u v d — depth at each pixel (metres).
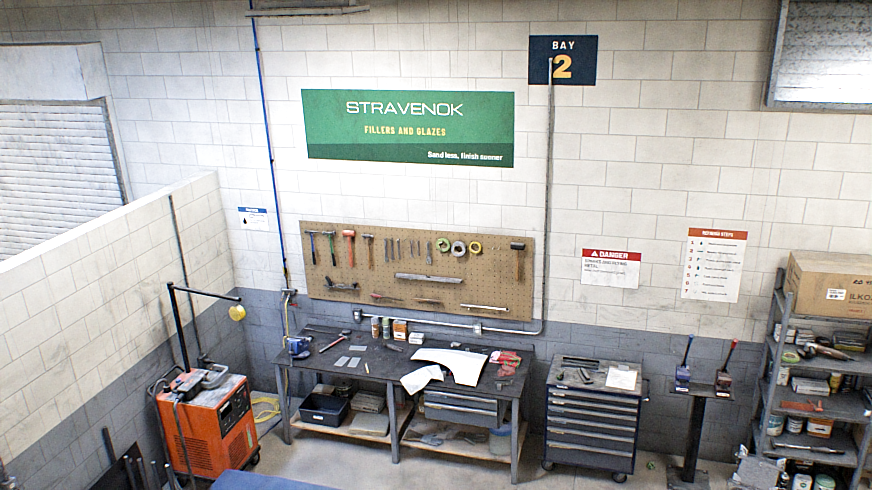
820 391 5.044
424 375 5.462
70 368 4.603
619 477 5.512
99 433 4.915
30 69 5.855
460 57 5.048
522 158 5.212
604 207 5.175
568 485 5.546
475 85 5.098
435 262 5.754
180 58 5.730
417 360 5.756
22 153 6.609
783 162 4.684
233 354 6.579
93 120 6.220
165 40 5.704
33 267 4.245
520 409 6.118
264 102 5.625
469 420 5.466
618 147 4.971
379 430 5.915
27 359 4.254
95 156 6.360
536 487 5.538
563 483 5.570
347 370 5.643
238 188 6.070
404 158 5.489
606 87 4.832
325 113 5.535
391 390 5.564
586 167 5.096
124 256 5.026
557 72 4.884
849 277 4.438
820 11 4.167
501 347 5.906
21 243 7.077
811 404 4.868
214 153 6.000
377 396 6.375
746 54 4.491
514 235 5.479
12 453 4.195
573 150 5.075
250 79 5.617
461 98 5.161
